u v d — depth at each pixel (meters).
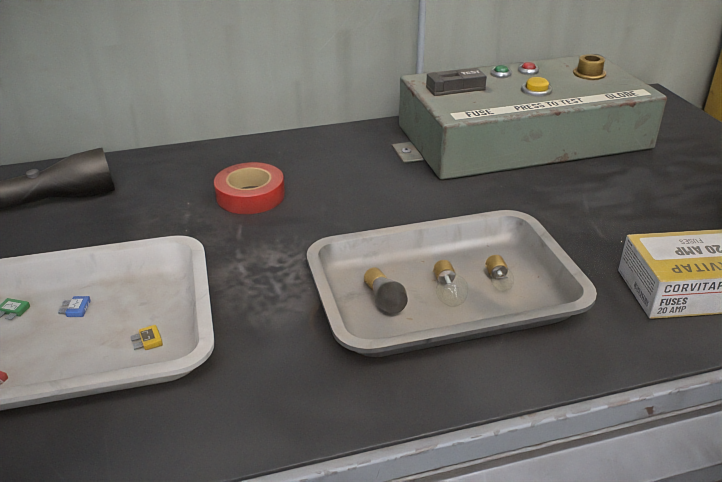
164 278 0.561
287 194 0.674
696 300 0.517
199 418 0.449
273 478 0.416
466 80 0.713
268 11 0.734
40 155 0.751
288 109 0.800
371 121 0.806
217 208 0.654
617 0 0.838
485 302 0.535
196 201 0.665
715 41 0.909
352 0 0.752
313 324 0.522
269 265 0.582
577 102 0.699
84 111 0.738
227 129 0.793
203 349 0.464
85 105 0.735
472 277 0.561
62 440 0.435
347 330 0.503
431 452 0.436
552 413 0.456
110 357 0.488
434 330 0.478
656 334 0.511
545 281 0.554
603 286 0.557
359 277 0.561
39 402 0.452
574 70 0.762
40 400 0.451
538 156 0.708
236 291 0.554
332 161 0.728
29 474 0.414
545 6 0.817
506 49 0.834
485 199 0.665
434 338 0.474
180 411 0.453
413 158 0.726
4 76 0.698
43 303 0.536
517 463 0.456
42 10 0.676
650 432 0.477
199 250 0.556
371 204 0.659
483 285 0.552
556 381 0.474
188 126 0.778
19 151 0.742
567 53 0.859
